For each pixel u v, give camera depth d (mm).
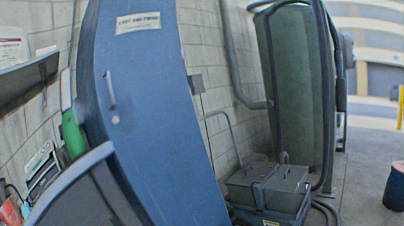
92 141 459
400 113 2799
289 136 1609
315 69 1177
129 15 176
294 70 1206
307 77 1237
